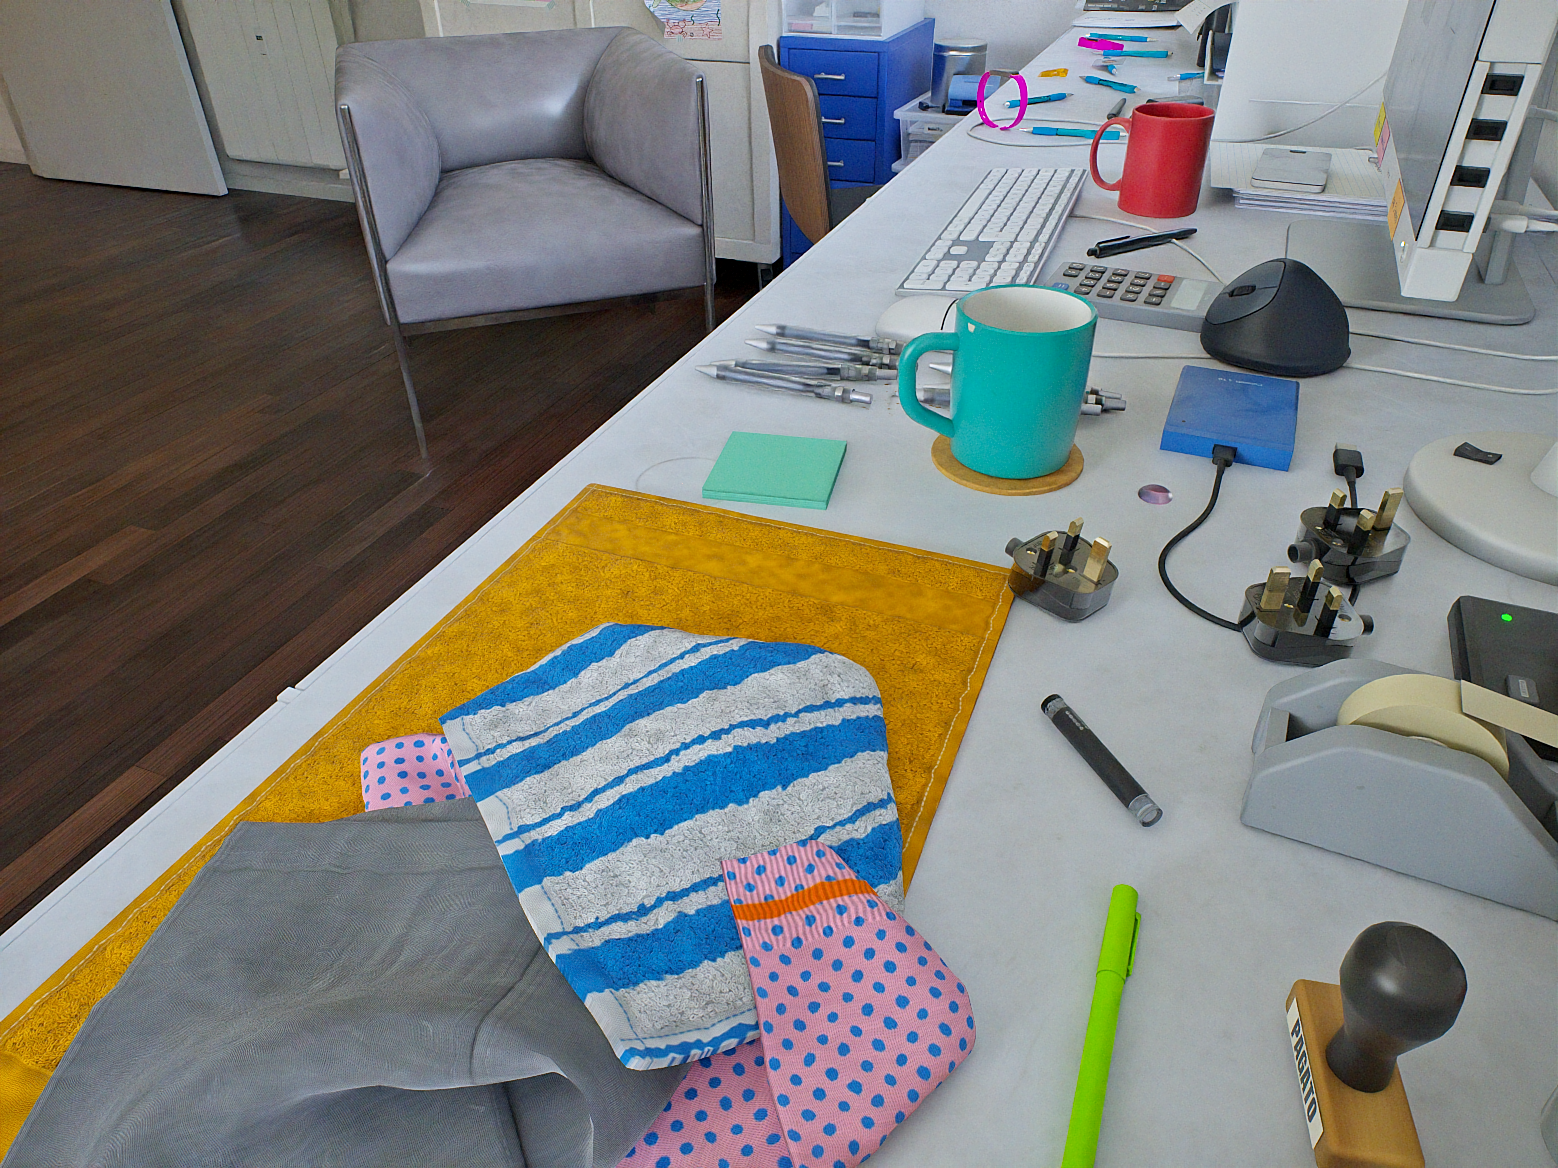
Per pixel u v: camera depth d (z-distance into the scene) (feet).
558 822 1.263
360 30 11.613
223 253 11.322
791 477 2.109
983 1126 1.063
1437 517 1.934
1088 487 2.105
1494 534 1.848
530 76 7.968
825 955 1.163
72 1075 1.090
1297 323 2.474
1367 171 3.793
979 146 4.450
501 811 1.288
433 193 7.315
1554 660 1.547
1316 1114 1.023
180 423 7.970
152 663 5.617
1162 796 1.425
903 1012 1.113
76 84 12.941
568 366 8.748
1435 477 2.008
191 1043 1.064
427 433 7.780
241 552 6.495
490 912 1.175
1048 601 1.736
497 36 8.056
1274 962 1.213
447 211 7.058
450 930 1.170
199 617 5.949
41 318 9.809
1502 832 1.214
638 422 2.368
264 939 1.207
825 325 2.828
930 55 9.439
